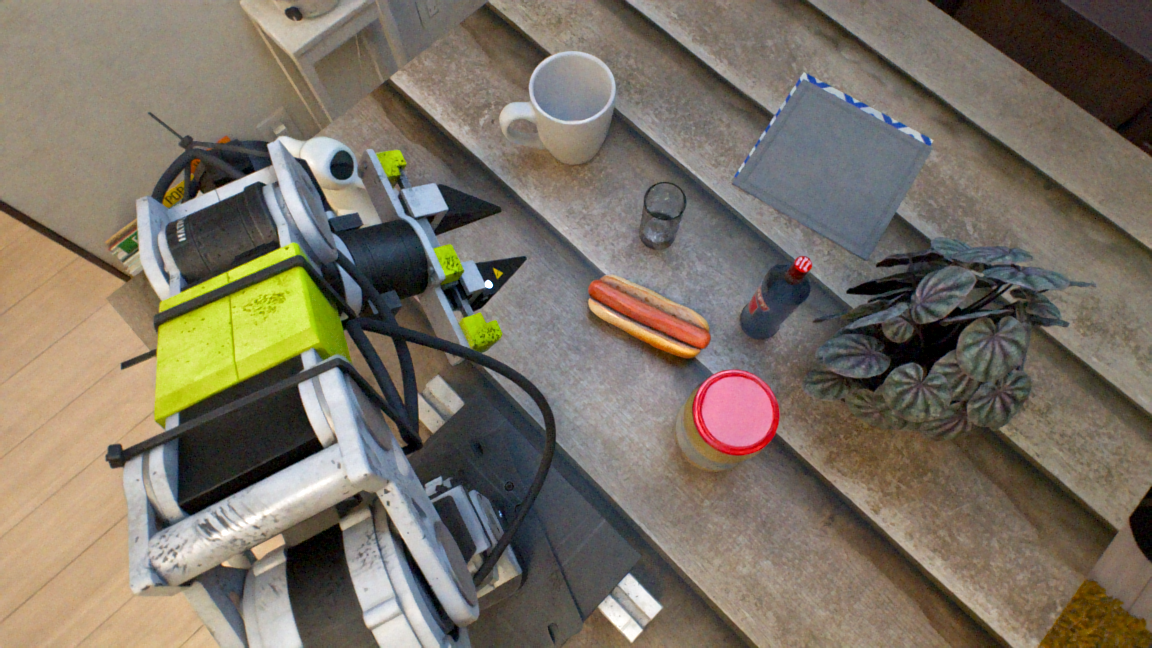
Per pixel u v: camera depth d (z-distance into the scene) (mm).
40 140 1131
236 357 273
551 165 763
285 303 291
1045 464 665
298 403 252
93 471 1524
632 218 744
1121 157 771
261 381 265
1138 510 1506
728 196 753
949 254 547
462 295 492
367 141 771
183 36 1187
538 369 691
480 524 439
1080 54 918
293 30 1180
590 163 764
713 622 619
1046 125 784
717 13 829
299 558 256
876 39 819
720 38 818
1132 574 1472
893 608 624
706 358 696
